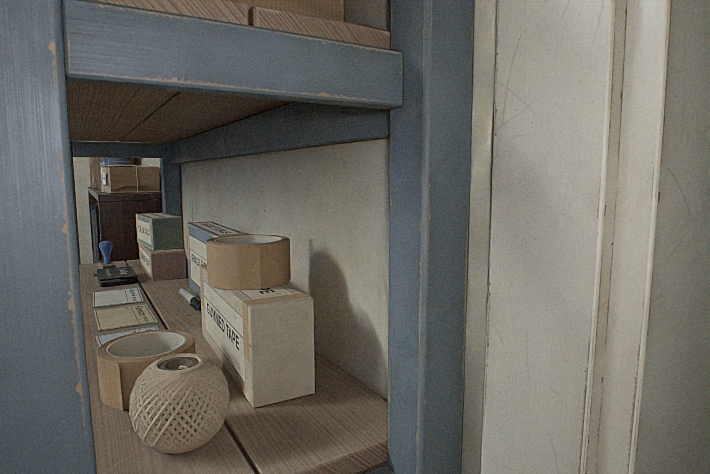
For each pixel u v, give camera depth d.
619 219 0.255
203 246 0.791
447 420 0.359
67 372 0.220
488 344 0.325
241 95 0.287
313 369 0.469
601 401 0.268
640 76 0.240
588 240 0.255
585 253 0.258
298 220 0.623
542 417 0.289
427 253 0.330
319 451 0.373
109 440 0.386
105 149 1.176
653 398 0.260
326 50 0.300
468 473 0.372
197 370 0.369
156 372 0.361
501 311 0.313
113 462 0.356
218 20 0.264
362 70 0.315
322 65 0.299
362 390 0.481
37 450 0.216
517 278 0.299
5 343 0.205
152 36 0.246
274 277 0.507
